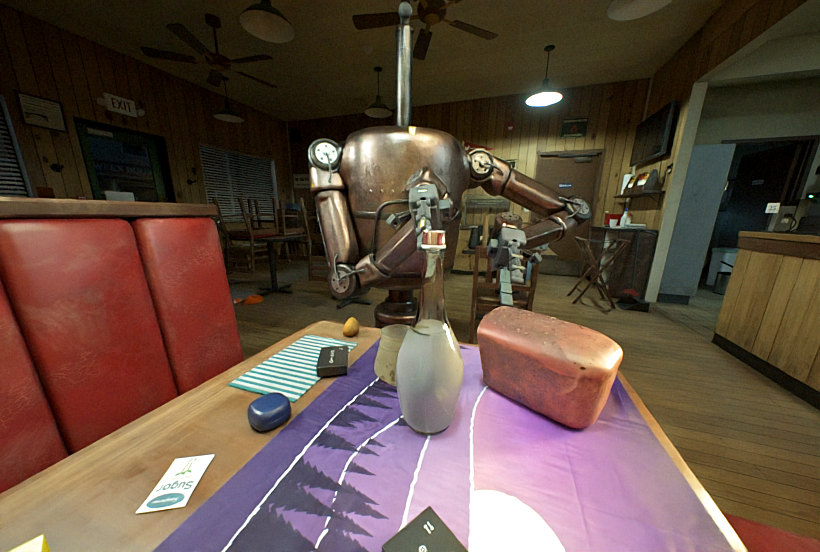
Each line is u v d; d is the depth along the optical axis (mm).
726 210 5063
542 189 939
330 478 321
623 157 4330
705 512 290
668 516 285
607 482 321
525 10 2745
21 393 559
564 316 3007
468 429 397
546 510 289
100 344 667
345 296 784
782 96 3567
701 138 3910
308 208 6530
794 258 1791
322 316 2913
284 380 505
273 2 2685
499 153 4908
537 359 398
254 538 261
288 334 2473
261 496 300
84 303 641
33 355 586
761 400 1661
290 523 274
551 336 413
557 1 2624
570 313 3103
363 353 608
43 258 584
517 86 4358
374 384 499
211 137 4732
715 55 2691
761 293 1993
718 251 4335
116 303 693
